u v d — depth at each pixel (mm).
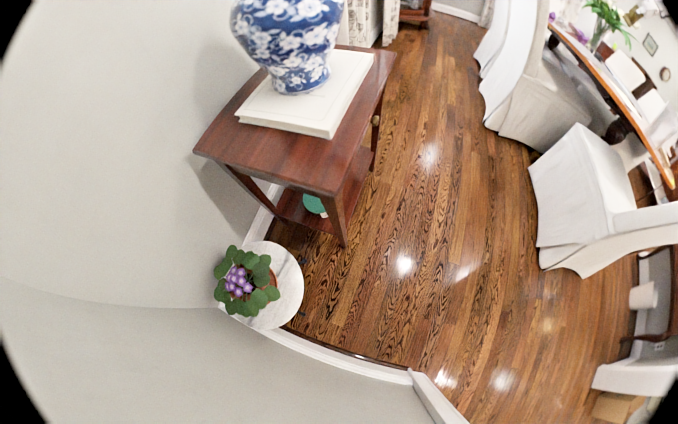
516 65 739
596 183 451
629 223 262
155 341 250
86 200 178
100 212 213
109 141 205
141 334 234
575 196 579
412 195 959
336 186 319
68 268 133
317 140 357
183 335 344
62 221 126
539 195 854
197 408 160
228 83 453
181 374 215
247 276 489
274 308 528
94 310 168
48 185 91
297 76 334
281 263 580
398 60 1425
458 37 1690
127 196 274
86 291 170
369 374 565
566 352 536
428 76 1331
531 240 827
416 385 508
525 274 765
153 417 89
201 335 398
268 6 189
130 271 294
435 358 669
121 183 254
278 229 924
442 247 856
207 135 386
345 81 387
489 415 494
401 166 1023
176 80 304
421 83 1293
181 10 218
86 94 125
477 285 776
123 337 184
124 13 113
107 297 223
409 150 1060
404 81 1303
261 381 334
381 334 731
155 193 347
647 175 898
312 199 693
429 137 1092
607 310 544
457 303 755
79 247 164
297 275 565
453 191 958
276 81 359
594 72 326
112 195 237
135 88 220
